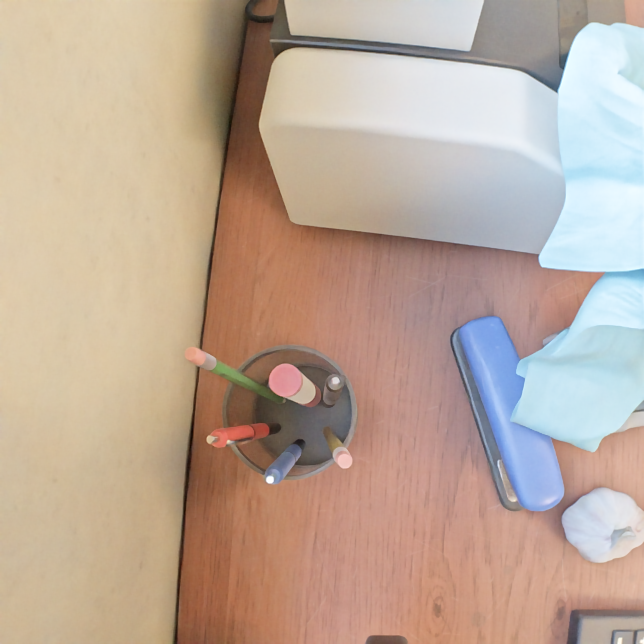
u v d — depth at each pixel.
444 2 0.242
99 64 0.234
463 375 0.398
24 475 0.199
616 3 0.334
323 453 0.397
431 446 0.397
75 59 0.213
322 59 0.278
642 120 0.227
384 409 0.404
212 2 0.383
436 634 0.370
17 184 0.185
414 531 0.385
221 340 0.420
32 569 0.203
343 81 0.275
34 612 0.203
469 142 0.269
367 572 0.381
